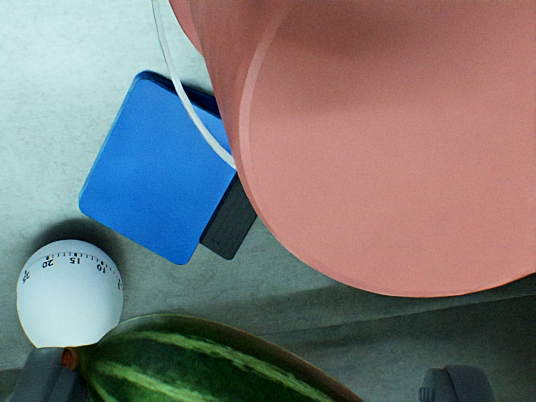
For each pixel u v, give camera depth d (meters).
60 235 0.576
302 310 0.627
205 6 0.369
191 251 0.556
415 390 0.631
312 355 0.663
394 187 0.340
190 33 0.477
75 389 0.188
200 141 0.529
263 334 0.634
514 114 0.330
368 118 0.324
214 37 0.350
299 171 0.332
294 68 0.311
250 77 0.312
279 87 0.314
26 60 0.516
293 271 0.610
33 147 0.544
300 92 0.316
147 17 0.512
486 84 0.323
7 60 0.515
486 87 0.323
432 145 0.332
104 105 0.536
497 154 0.337
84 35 0.513
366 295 0.627
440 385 0.191
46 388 0.183
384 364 0.651
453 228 0.352
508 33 0.314
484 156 0.337
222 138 0.526
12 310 0.601
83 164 0.553
